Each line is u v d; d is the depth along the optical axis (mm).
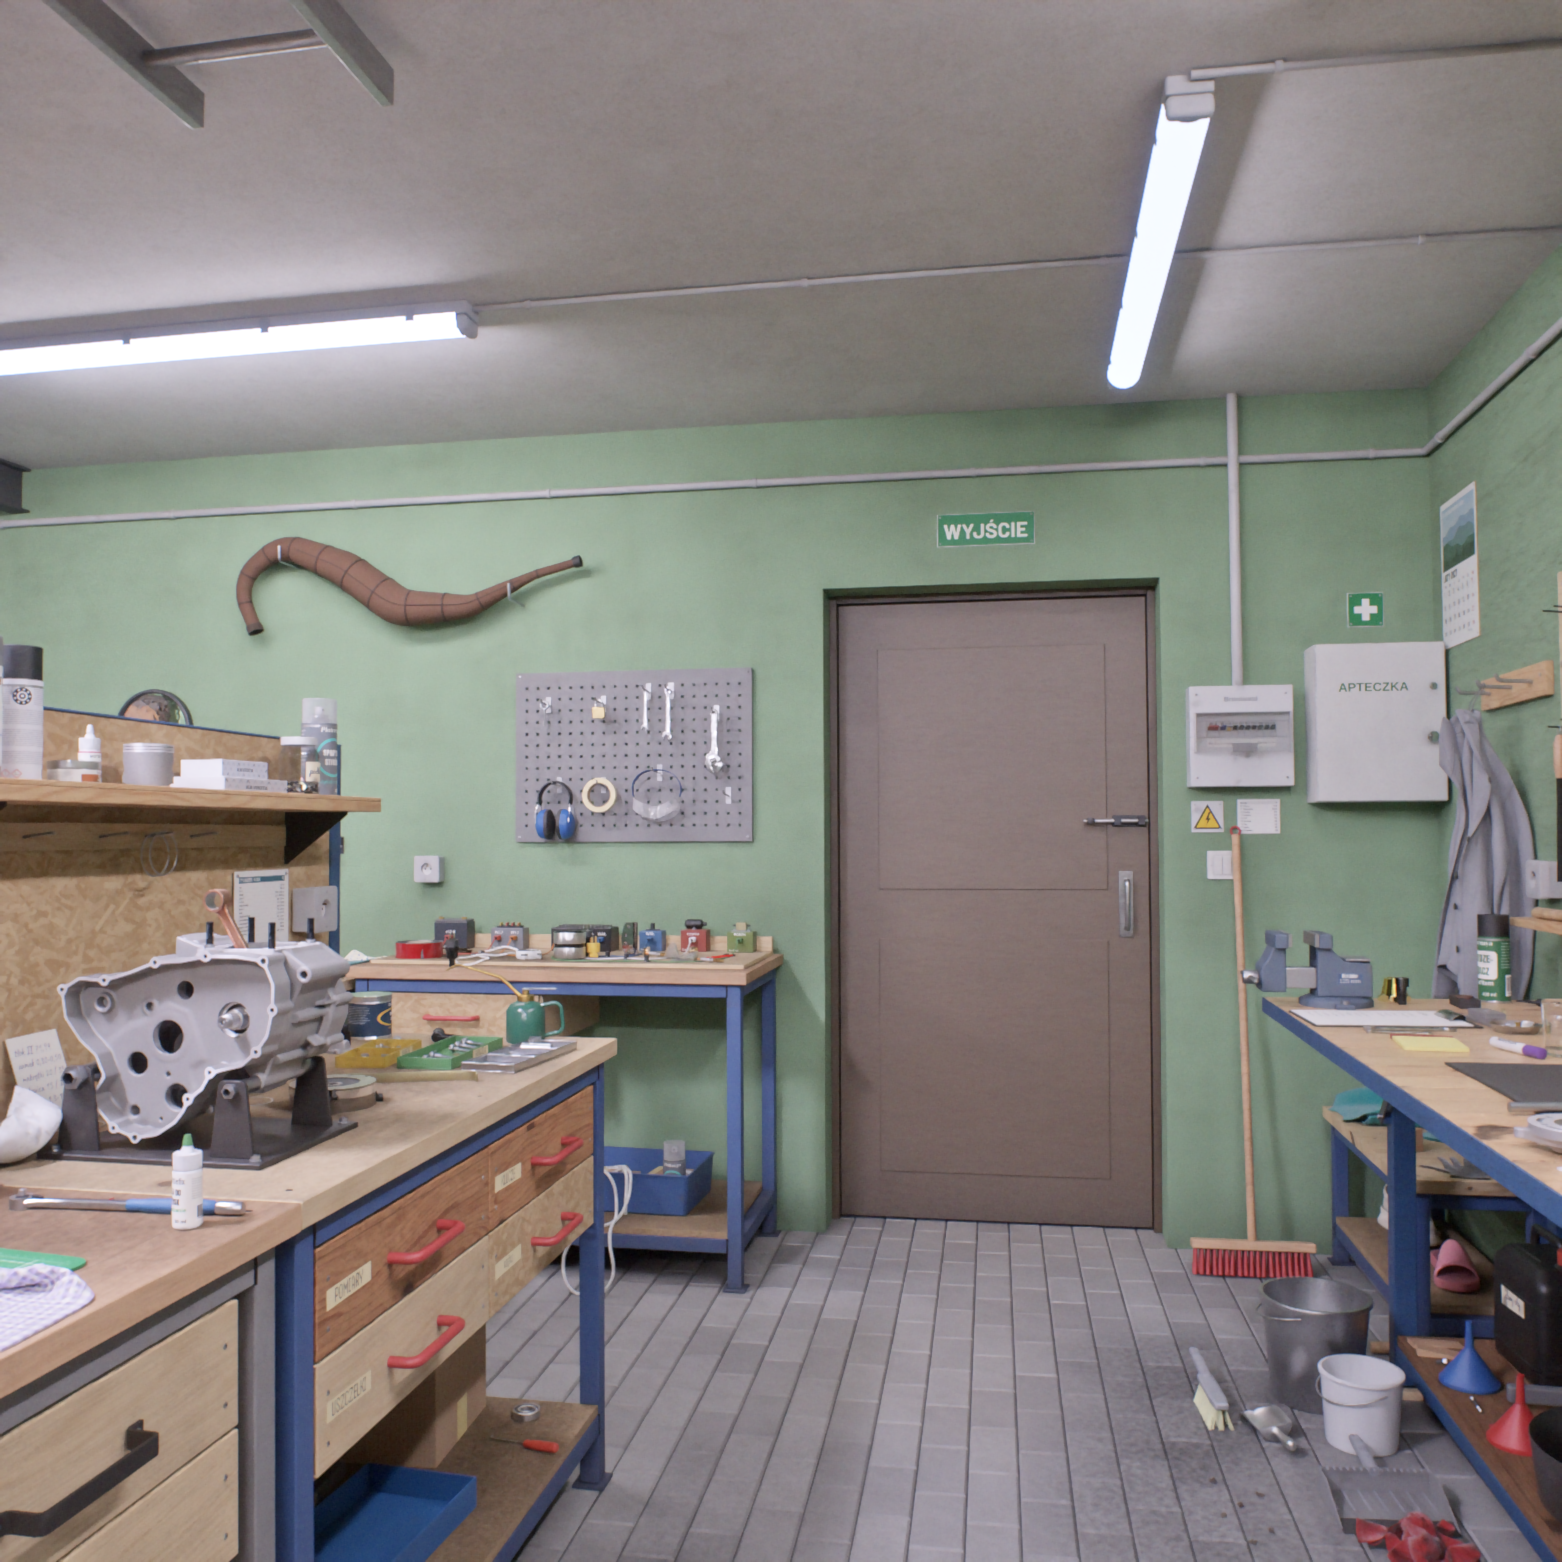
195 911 2272
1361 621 3985
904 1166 4336
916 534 4233
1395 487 3984
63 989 1699
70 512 4772
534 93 2381
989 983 4309
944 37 2216
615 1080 4345
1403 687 3820
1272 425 4053
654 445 4395
